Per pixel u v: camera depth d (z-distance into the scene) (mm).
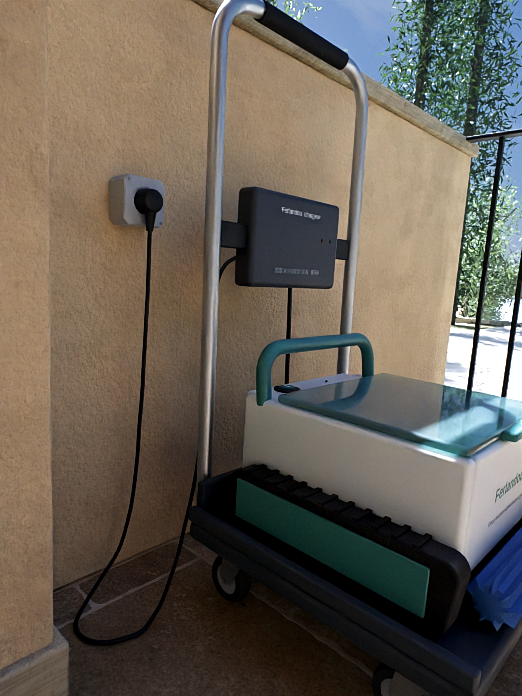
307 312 1145
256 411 744
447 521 547
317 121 1068
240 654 675
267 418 729
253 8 723
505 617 538
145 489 881
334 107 1102
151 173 793
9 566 497
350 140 1164
